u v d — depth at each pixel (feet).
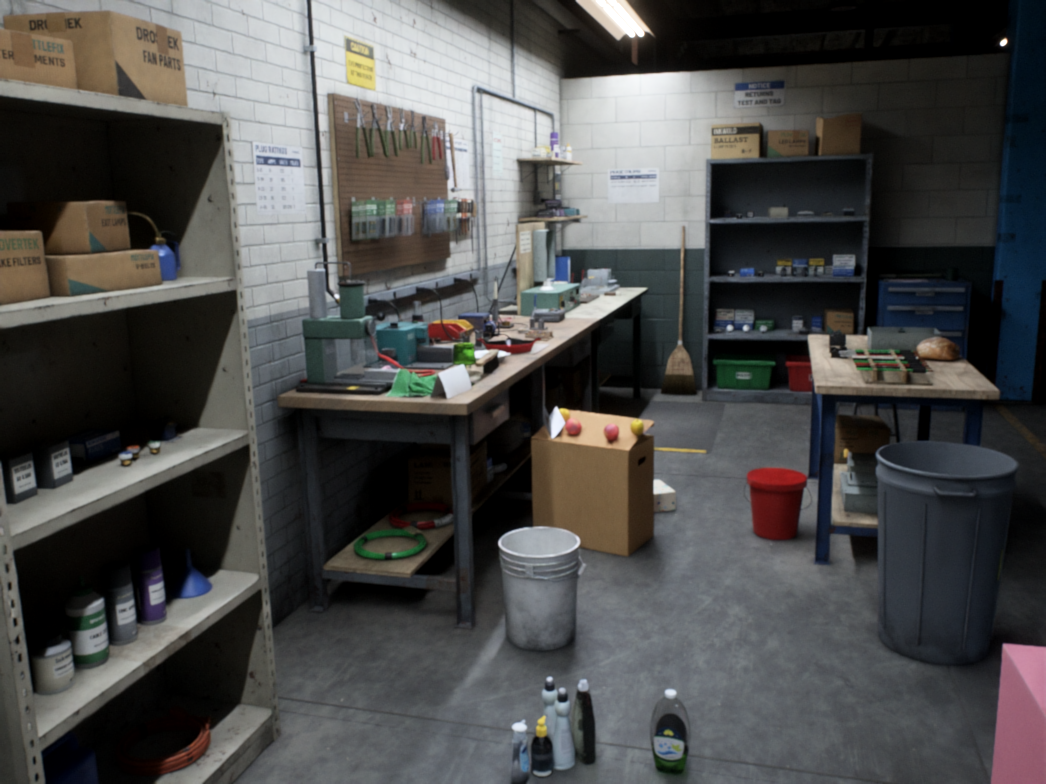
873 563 13.216
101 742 8.598
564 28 25.287
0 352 7.341
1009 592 12.157
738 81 23.689
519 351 14.009
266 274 11.153
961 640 10.227
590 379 18.088
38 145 7.644
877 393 12.337
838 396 12.743
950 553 9.988
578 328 16.755
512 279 21.248
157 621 7.842
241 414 8.603
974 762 8.535
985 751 8.699
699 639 11.042
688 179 24.505
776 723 9.239
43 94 6.042
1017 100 21.725
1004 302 22.647
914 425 21.105
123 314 8.695
